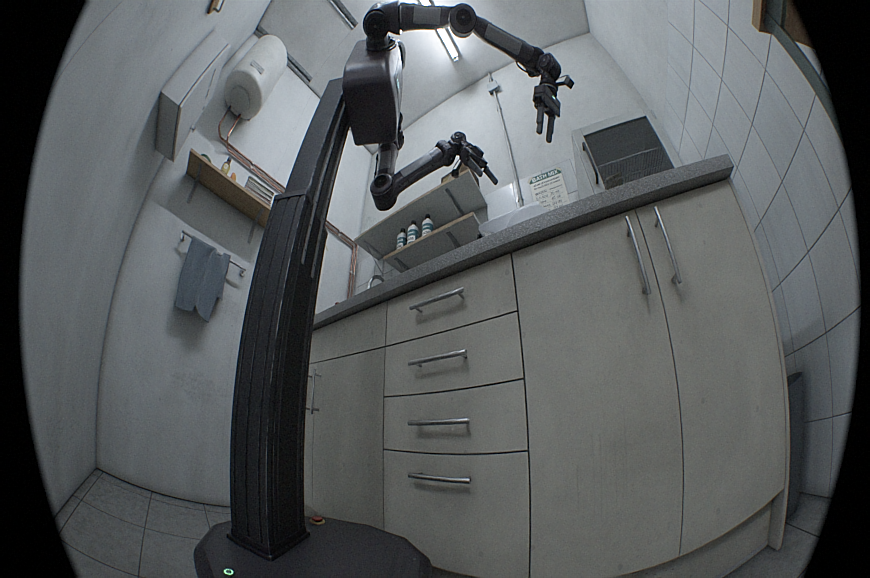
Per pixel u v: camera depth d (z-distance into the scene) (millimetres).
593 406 474
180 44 346
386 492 709
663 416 367
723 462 230
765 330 206
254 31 1220
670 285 420
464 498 577
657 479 334
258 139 1362
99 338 289
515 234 661
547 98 623
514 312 657
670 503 295
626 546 325
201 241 919
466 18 590
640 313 457
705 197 377
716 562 162
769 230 258
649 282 456
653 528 301
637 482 362
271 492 345
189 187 884
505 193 1469
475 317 710
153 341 638
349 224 2156
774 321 184
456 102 2038
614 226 539
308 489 931
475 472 584
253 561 247
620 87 1151
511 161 1481
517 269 674
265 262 474
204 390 881
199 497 682
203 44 521
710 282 347
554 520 443
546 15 1384
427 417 707
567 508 436
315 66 1694
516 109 1612
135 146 339
